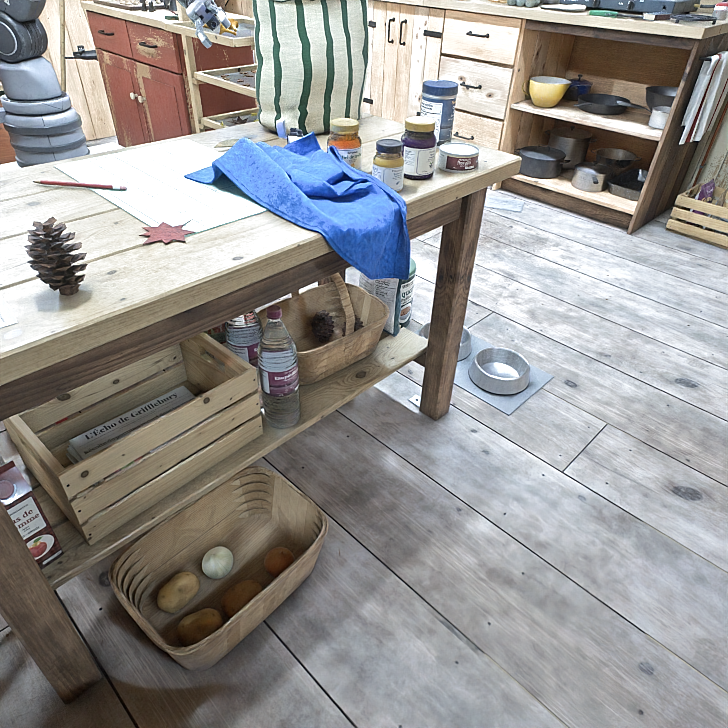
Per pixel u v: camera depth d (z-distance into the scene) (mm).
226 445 1225
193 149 1222
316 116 1309
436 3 2988
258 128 1376
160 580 1234
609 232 2839
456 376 1862
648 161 3135
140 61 2628
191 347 1333
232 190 1039
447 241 1354
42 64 1279
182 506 1152
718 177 2947
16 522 933
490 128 3095
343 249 941
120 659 1119
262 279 938
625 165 3062
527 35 2809
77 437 1226
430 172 1119
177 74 2425
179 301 766
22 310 700
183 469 1156
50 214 931
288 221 942
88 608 1199
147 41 2469
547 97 2874
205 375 1350
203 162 1157
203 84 2502
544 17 2637
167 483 1139
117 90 2855
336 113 1339
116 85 2840
